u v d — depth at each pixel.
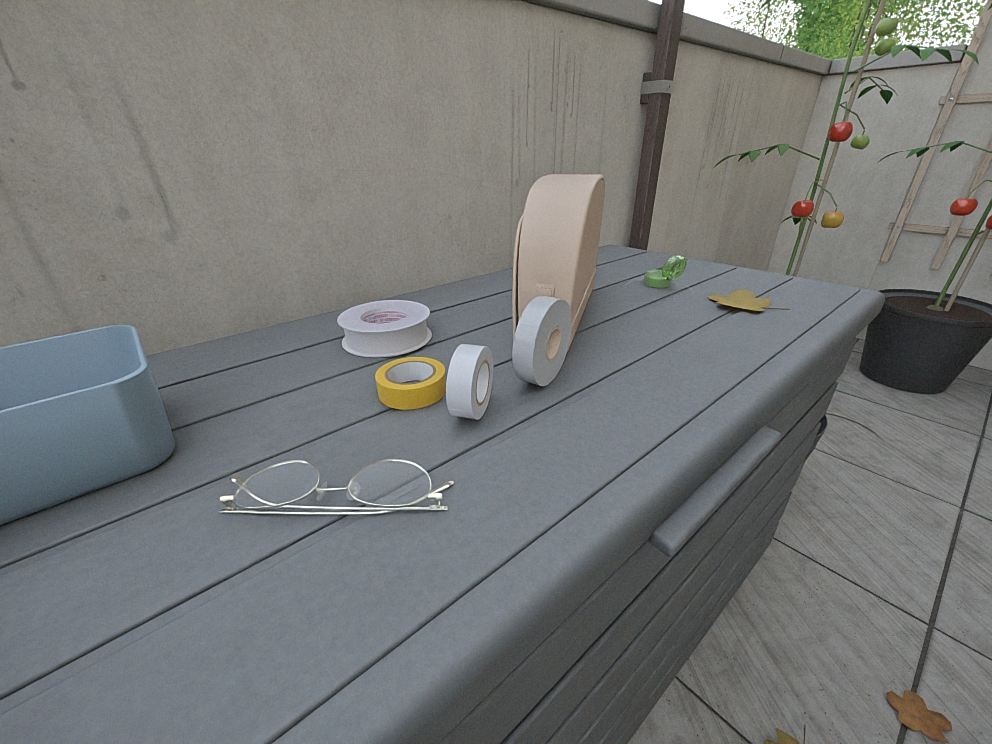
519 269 0.403
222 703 0.166
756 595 0.786
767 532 0.732
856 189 1.649
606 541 0.237
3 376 0.301
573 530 0.240
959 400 1.360
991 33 1.305
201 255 0.553
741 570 0.685
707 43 1.062
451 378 0.304
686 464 0.291
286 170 0.581
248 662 0.179
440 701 0.172
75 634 0.190
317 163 0.603
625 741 0.536
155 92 0.473
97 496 0.266
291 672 0.175
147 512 0.257
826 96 1.630
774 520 0.737
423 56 0.646
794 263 1.879
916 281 1.603
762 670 0.675
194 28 0.476
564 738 0.342
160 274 0.532
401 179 0.691
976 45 1.321
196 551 0.228
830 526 0.924
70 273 0.480
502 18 0.707
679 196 1.258
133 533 0.240
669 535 0.269
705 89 1.154
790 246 1.870
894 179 1.562
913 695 0.638
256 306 0.616
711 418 0.336
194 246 0.545
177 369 0.418
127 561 0.223
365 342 0.433
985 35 1.314
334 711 0.165
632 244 1.126
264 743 0.155
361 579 0.212
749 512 0.540
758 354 0.429
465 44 0.681
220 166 0.533
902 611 0.758
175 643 0.186
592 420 0.331
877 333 1.424
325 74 0.572
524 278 0.403
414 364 0.382
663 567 0.376
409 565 0.219
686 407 0.346
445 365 0.417
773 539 0.897
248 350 0.455
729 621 0.745
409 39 0.625
